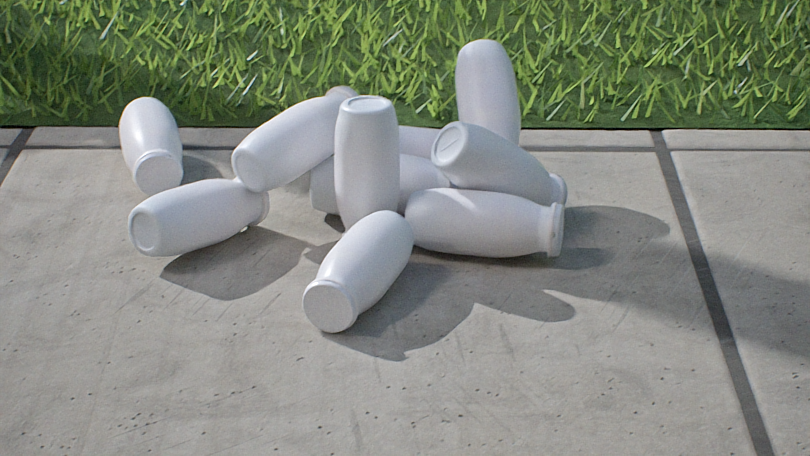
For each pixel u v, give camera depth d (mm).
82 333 1072
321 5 1705
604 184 1295
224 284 1136
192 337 1067
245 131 1395
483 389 1008
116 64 1543
